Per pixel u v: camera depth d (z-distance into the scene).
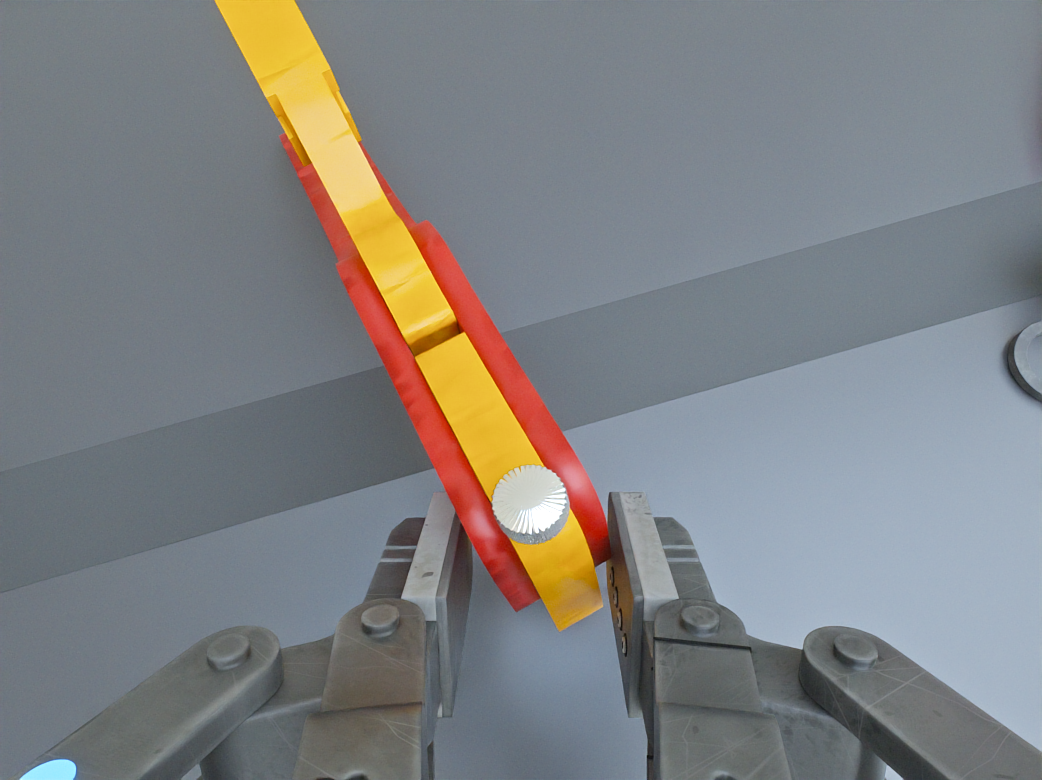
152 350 0.204
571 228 0.210
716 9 0.236
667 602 0.099
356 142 0.141
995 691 0.160
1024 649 0.162
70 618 0.178
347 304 0.205
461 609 0.122
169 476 0.190
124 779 0.072
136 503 0.187
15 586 0.182
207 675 0.086
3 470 0.193
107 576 0.181
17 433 0.197
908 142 0.213
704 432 0.185
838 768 0.087
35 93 0.241
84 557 0.183
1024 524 0.172
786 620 0.168
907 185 0.208
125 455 0.192
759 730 0.071
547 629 0.170
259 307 0.207
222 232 0.217
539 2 0.243
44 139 0.234
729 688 0.083
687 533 0.126
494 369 0.122
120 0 0.255
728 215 0.208
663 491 0.180
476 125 0.226
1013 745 0.075
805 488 0.178
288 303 0.207
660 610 0.097
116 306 0.210
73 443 0.195
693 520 0.177
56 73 0.244
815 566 0.172
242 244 0.215
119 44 0.247
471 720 0.164
